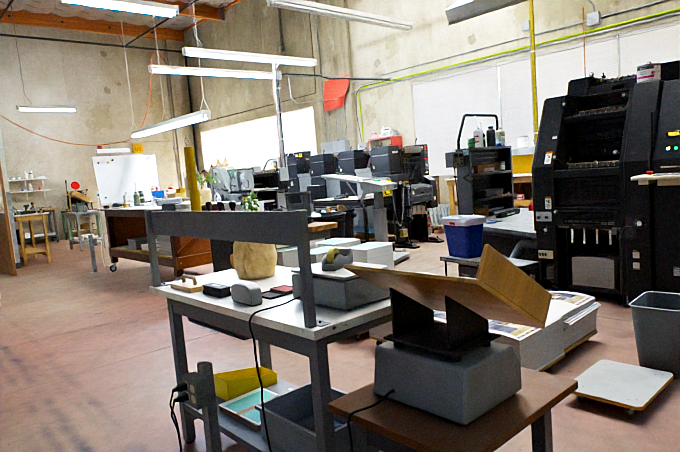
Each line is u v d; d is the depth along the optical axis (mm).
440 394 1358
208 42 15033
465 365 1333
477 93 8879
